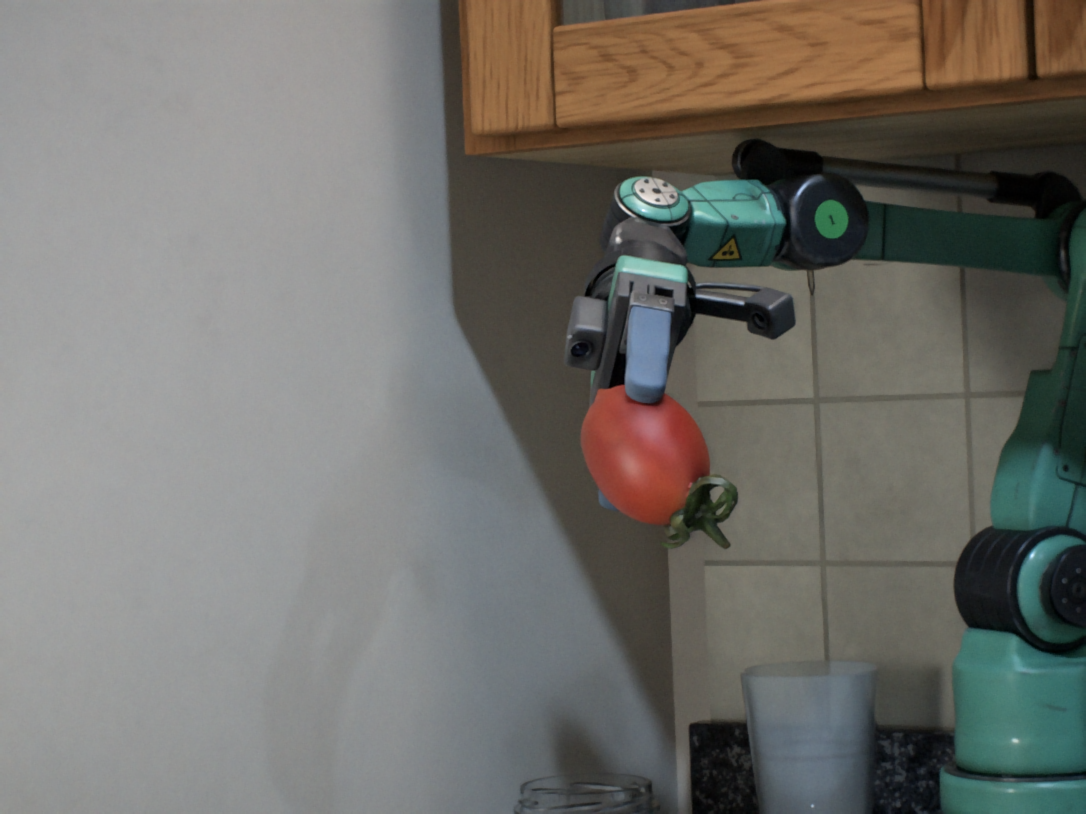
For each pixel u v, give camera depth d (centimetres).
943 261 149.9
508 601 166.4
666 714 182.4
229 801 143.1
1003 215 167.9
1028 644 148.4
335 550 151.7
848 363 174.1
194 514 141.4
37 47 132.3
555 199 172.4
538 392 170.0
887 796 172.3
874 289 172.9
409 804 157.0
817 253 142.7
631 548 179.1
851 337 173.9
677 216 139.2
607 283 133.5
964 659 151.3
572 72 147.6
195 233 142.1
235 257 144.9
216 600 142.7
